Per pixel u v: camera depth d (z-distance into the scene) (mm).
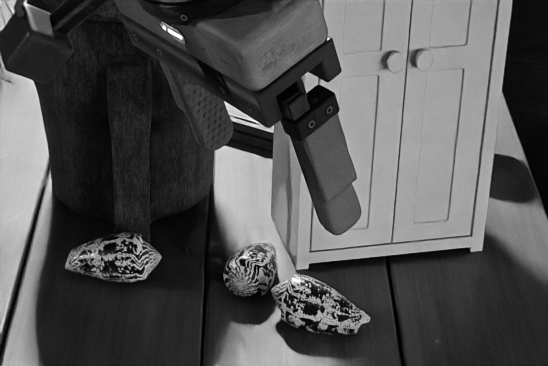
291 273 859
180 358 780
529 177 974
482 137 849
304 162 654
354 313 798
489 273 865
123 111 816
